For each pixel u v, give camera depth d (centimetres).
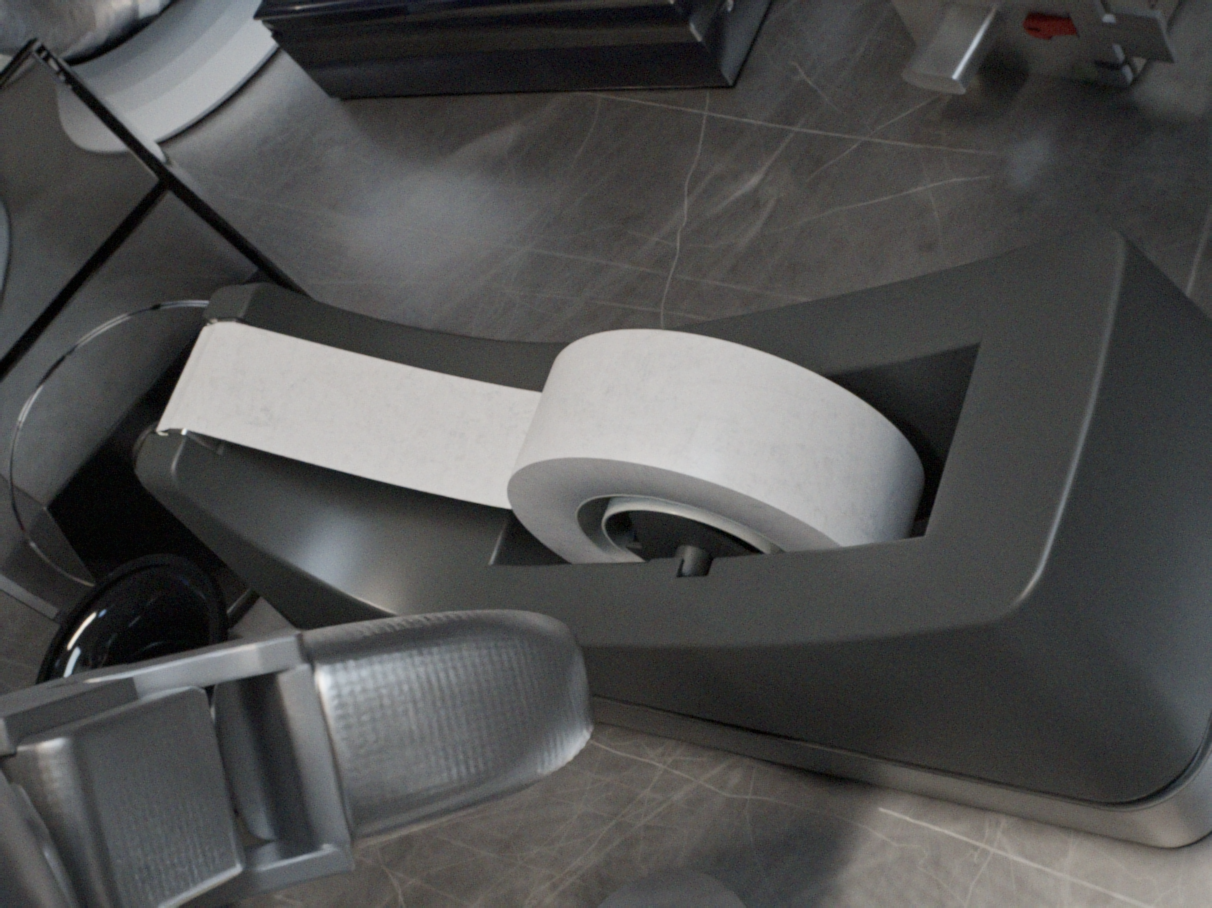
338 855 18.3
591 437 22.1
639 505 23.1
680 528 23.3
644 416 21.8
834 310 23.2
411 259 35.9
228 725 19.2
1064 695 18.9
